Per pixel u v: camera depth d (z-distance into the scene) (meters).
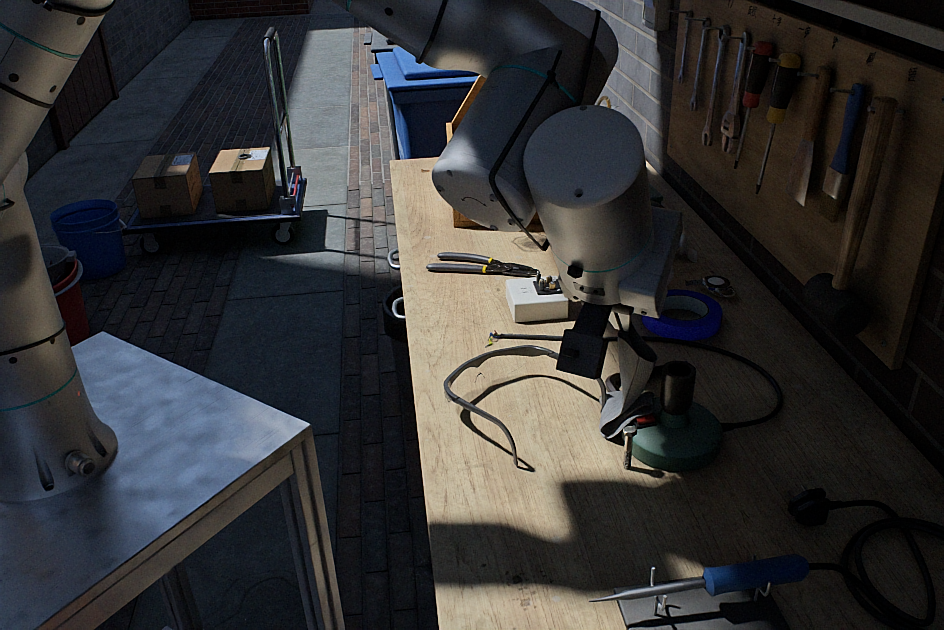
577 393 1.093
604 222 0.659
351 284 3.144
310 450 1.052
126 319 2.946
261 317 2.934
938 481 0.920
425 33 0.713
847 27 1.080
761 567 0.744
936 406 0.943
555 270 1.415
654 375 1.125
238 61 6.769
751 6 1.289
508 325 1.254
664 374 0.945
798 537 0.852
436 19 0.699
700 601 0.773
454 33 0.709
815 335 1.214
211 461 0.979
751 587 0.744
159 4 7.332
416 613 1.767
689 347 1.186
